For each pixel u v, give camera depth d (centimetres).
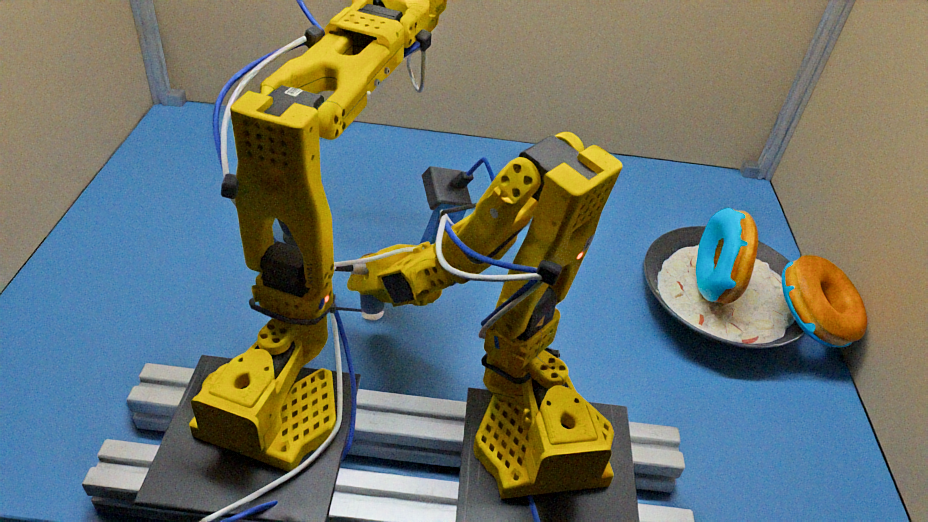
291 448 51.3
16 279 69.2
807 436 64.5
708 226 70.8
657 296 69.3
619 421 58.1
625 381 67.2
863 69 75.2
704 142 94.6
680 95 90.2
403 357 66.8
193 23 88.6
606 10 83.5
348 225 80.2
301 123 41.4
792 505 59.0
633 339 71.4
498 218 43.8
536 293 45.1
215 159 87.0
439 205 58.5
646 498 58.2
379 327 69.3
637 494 58.4
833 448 63.7
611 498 52.8
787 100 88.8
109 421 58.6
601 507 52.2
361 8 54.1
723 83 88.6
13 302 67.0
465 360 67.2
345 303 71.2
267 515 49.2
